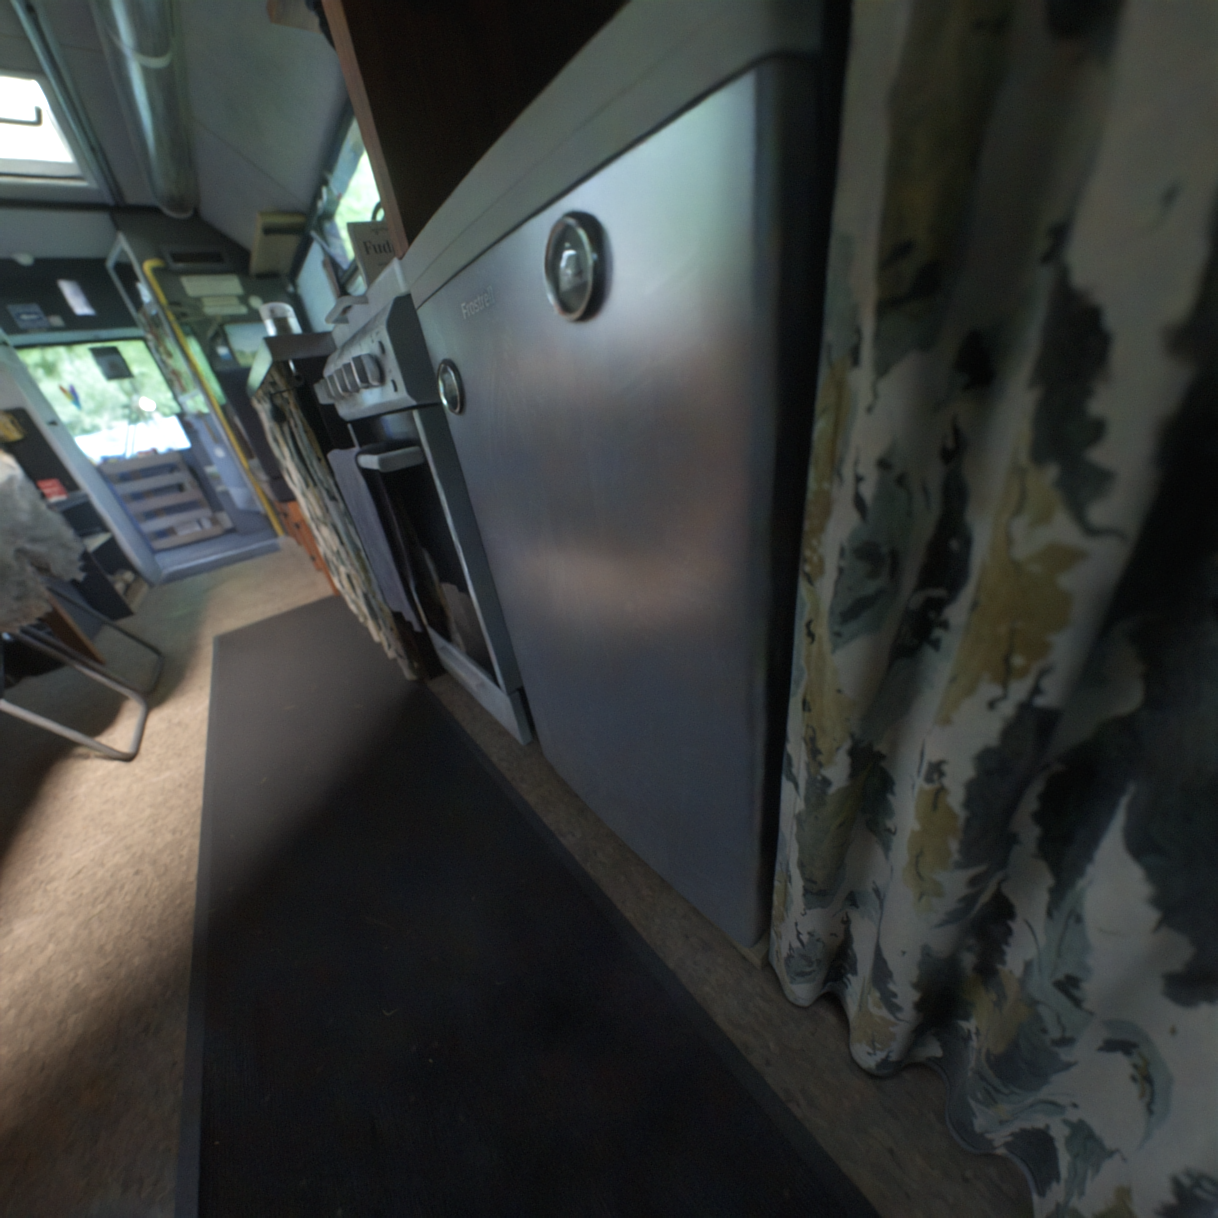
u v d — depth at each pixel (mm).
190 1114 541
